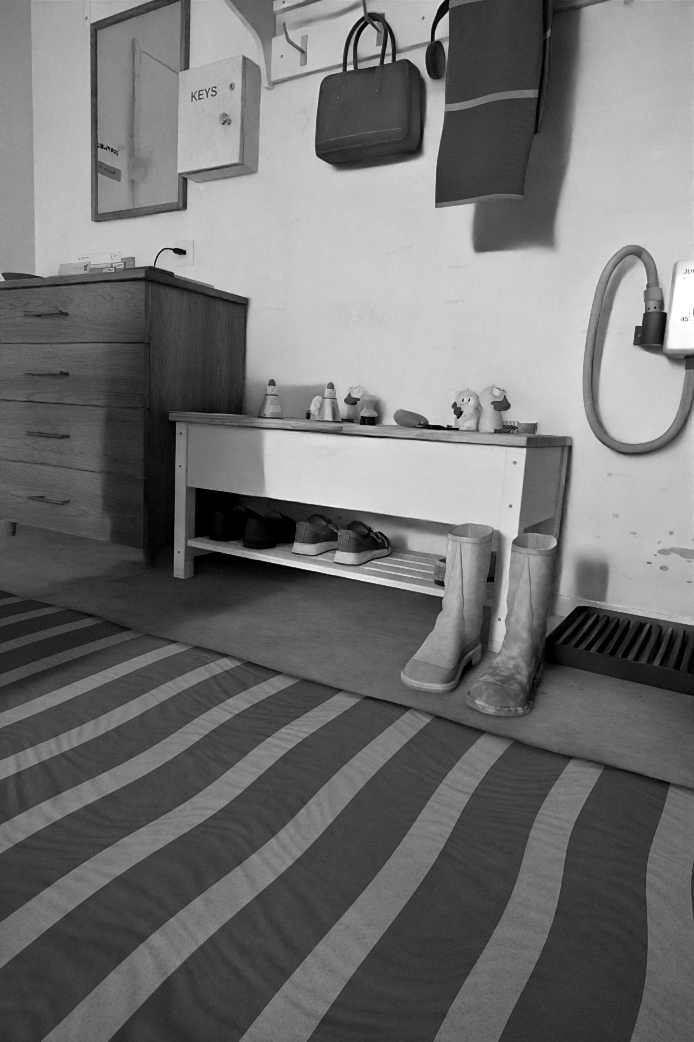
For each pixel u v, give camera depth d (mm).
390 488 1522
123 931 611
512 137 1420
